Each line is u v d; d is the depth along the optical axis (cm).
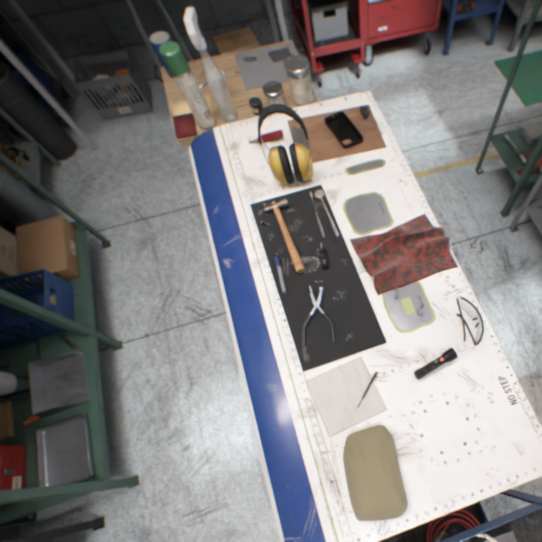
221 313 169.0
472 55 235.6
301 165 81.1
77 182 196.1
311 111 96.8
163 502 140.3
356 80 226.4
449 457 65.5
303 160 80.3
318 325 73.6
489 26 246.5
